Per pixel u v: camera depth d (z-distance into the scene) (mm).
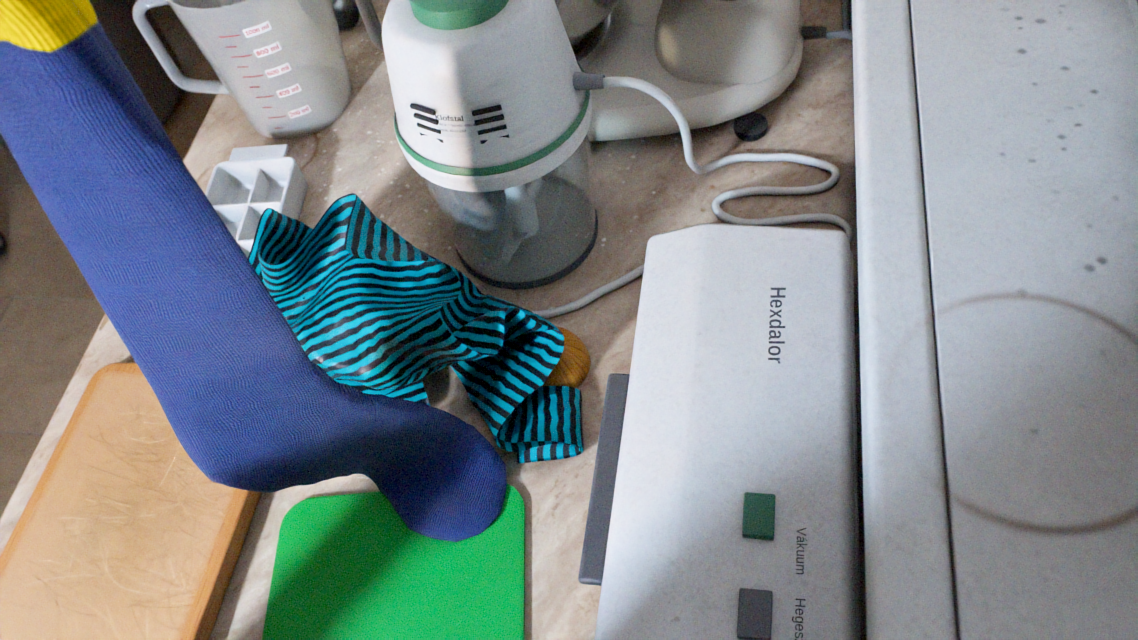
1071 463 358
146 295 395
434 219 757
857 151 475
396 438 569
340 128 835
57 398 1874
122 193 344
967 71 483
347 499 620
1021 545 344
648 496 525
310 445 515
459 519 589
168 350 428
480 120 559
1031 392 377
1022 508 351
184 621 571
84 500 631
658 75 756
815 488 511
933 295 412
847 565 487
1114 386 374
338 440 528
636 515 522
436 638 559
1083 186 431
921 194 444
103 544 609
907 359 394
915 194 443
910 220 434
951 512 355
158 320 410
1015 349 389
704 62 731
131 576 593
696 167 704
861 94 487
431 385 667
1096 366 380
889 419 379
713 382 553
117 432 659
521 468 619
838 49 802
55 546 613
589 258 711
